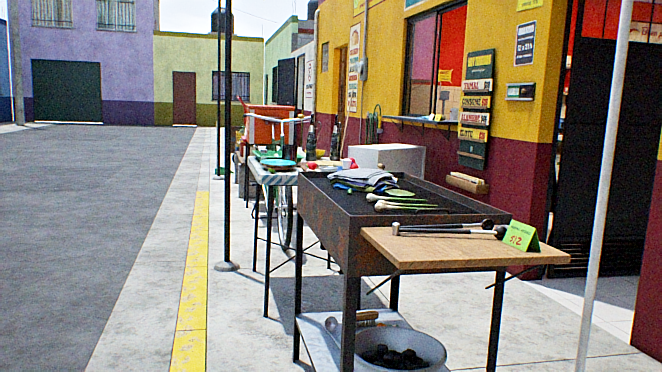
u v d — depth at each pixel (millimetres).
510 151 3678
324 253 3992
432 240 1266
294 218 5136
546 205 3471
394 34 6007
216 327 2628
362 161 4629
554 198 3643
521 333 2703
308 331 2126
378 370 1612
